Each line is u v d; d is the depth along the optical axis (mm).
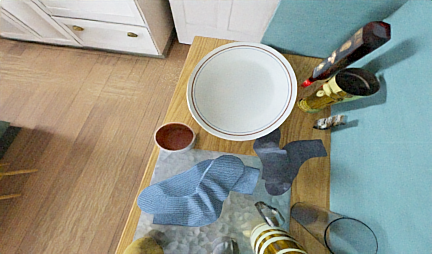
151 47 1254
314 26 326
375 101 267
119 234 1033
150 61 1464
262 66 395
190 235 288
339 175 300
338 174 303
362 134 275
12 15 1129
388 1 261
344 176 289
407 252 184
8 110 1300
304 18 312
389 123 237
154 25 1133
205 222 290
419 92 211
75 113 1296
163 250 261
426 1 230
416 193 189
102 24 1085
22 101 1326
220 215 299
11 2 1010
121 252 280
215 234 289
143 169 1162
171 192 306
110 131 1251
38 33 1297
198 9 1140
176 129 339
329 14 297
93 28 1145
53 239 1021
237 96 369
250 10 1069
